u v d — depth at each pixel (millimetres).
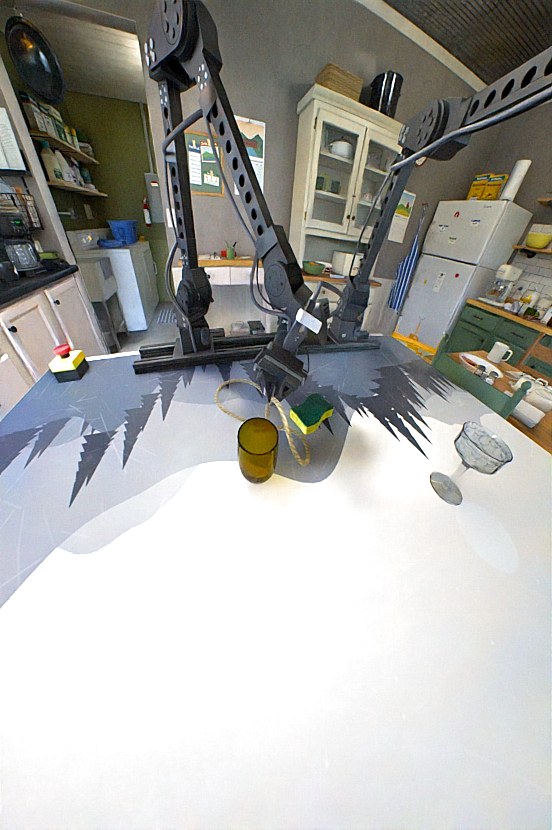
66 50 1599
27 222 1191
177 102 351
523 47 1305
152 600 244
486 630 242
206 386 575
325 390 611
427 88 1590
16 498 305
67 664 194
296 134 1528
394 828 146
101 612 228
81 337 1529
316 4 1169
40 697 175
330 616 250
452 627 244
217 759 166
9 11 1255
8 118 1012
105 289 2090
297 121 1484
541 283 1854
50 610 221
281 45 1231
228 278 1751
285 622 243
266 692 199
